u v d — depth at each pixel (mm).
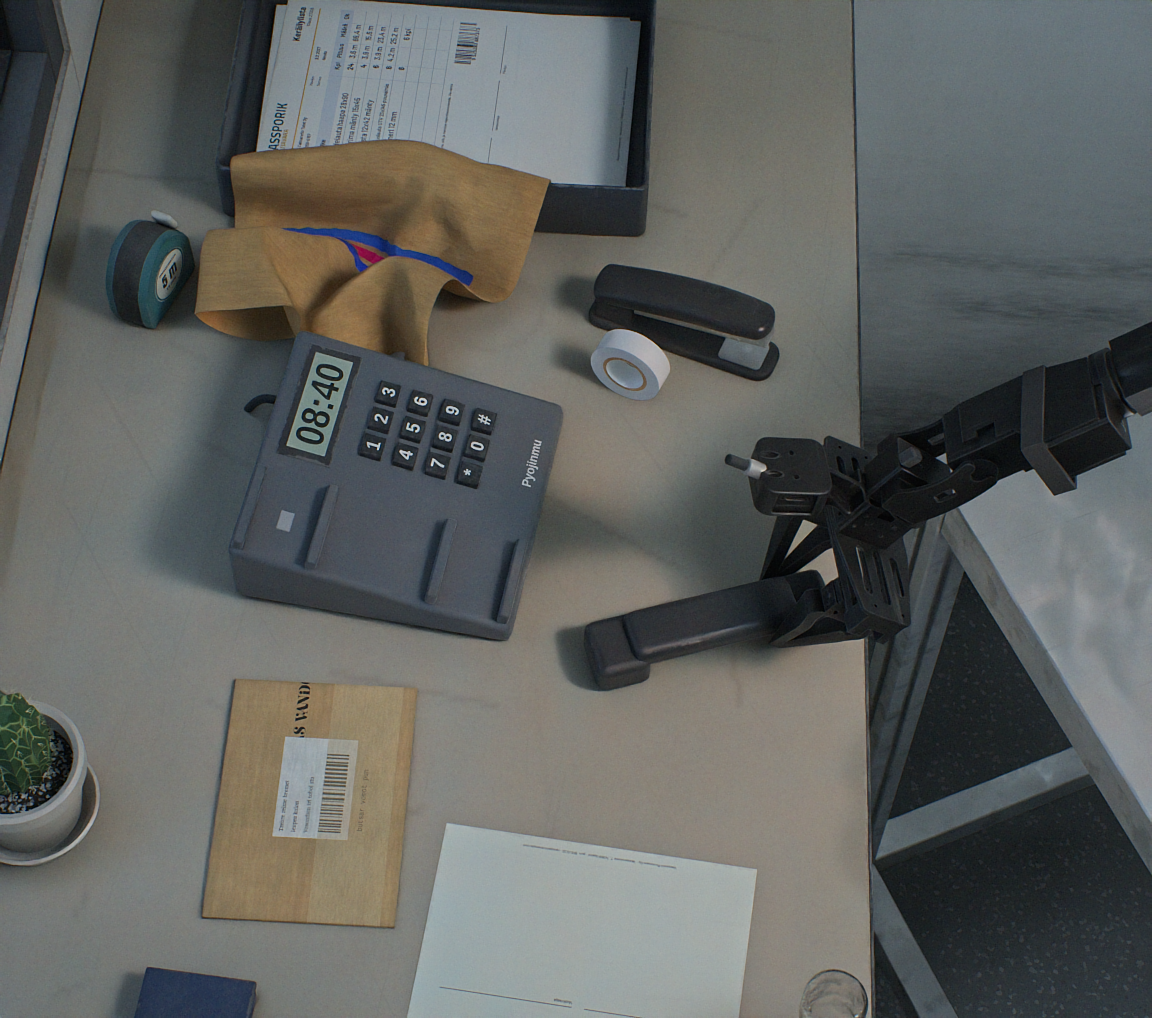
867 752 1608
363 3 1966
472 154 1878
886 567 1565
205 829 1566
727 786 1591
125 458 1726
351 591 1621
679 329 1791
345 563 1623
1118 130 2185
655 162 1892
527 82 1921
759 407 1762
